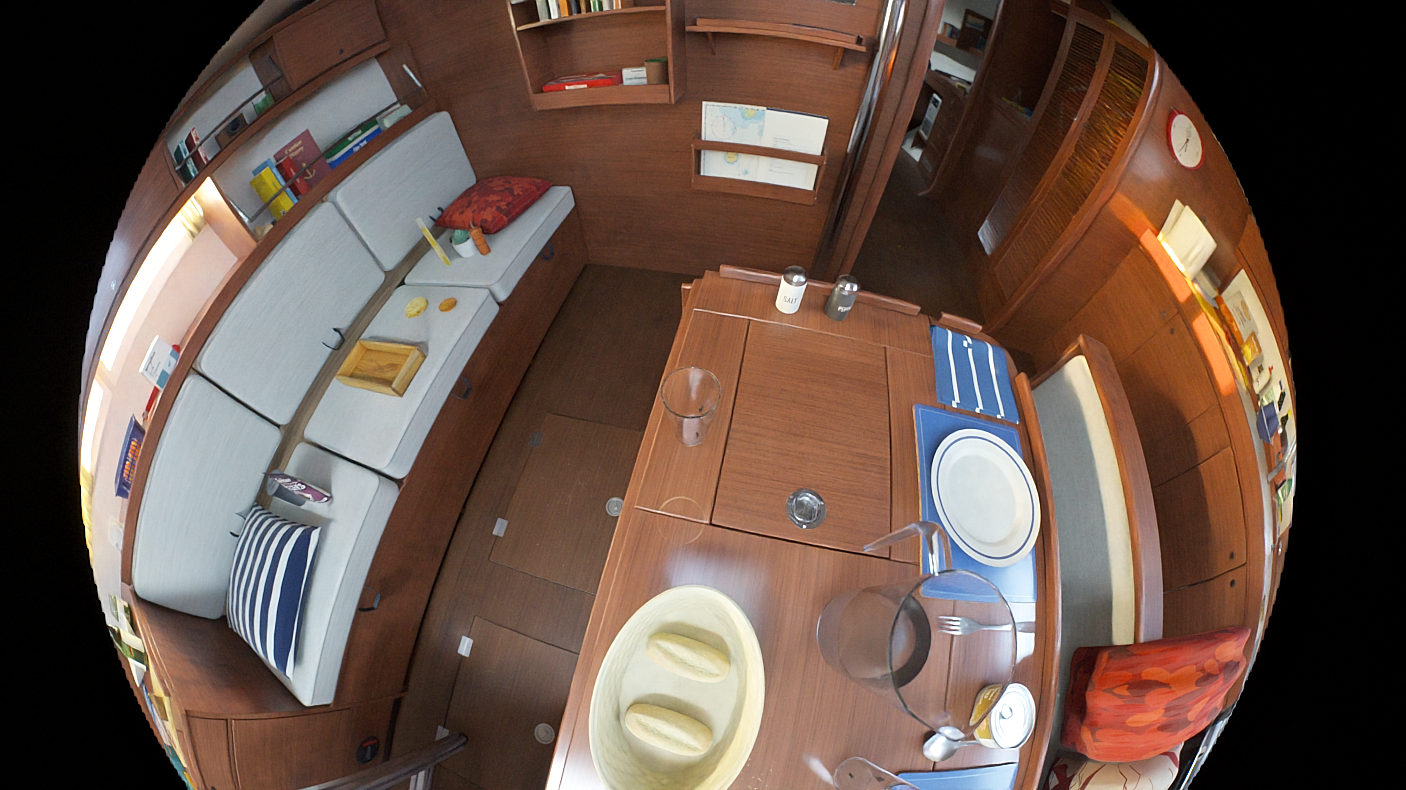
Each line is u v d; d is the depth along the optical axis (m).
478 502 1.194
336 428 0.828
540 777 0.809
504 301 1.135
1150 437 0.718
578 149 1.174
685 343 0.568
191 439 0.454
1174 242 0.516
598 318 1.558
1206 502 0.431
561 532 1.147
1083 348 0.519
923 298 1.605
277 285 0.651
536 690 0.930
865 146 0.883
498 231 1.129
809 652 0.372
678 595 0.354
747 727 0.300
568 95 0.854
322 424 0.836
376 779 0.461
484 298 1.027
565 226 1.394
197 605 0.429
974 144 1.543
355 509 0.724
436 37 0.713
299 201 0.648
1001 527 0.413
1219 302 0.463
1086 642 0.390
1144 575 0.310
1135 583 0.320
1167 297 0.603
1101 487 0.453
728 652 0.373
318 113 0.656
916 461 0.471
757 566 0.418
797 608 0.395
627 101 0.860
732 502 0.454
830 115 0.890
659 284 1.646
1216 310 0.489
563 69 0.882
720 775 0.281
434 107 0.976
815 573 0.412
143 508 0.277
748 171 1.130
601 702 0.312
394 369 0.892
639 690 0.356
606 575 0.439
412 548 0.919
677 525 0.442
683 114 0.998
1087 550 0.455
